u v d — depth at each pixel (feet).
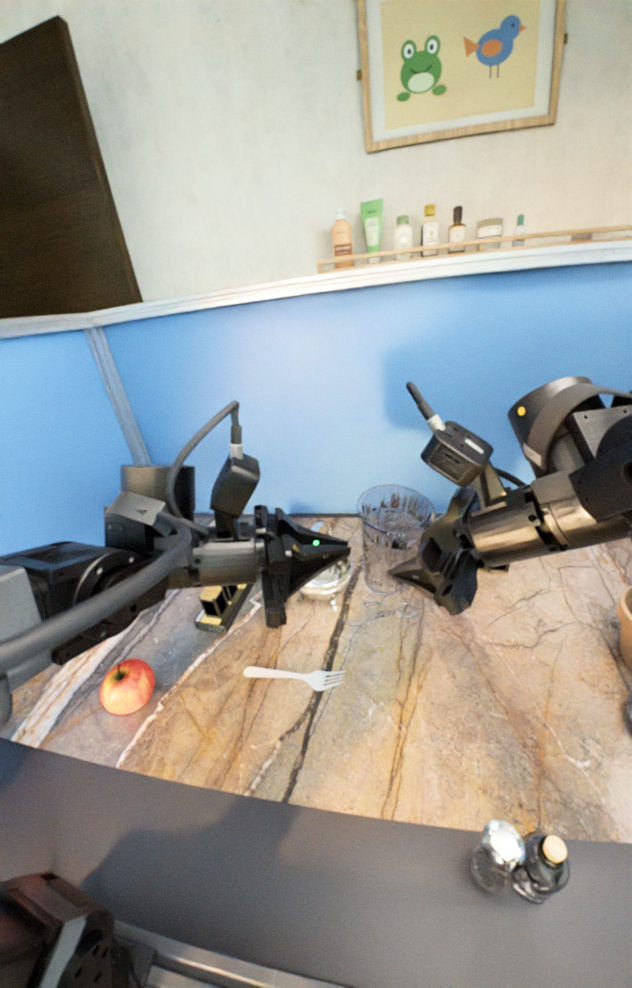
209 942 0.885
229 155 3.428
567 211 3.190
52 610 0.608
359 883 0.977
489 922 0.865
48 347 2.114
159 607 2.131
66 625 0.237
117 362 2.560
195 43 2.998
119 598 0.282
